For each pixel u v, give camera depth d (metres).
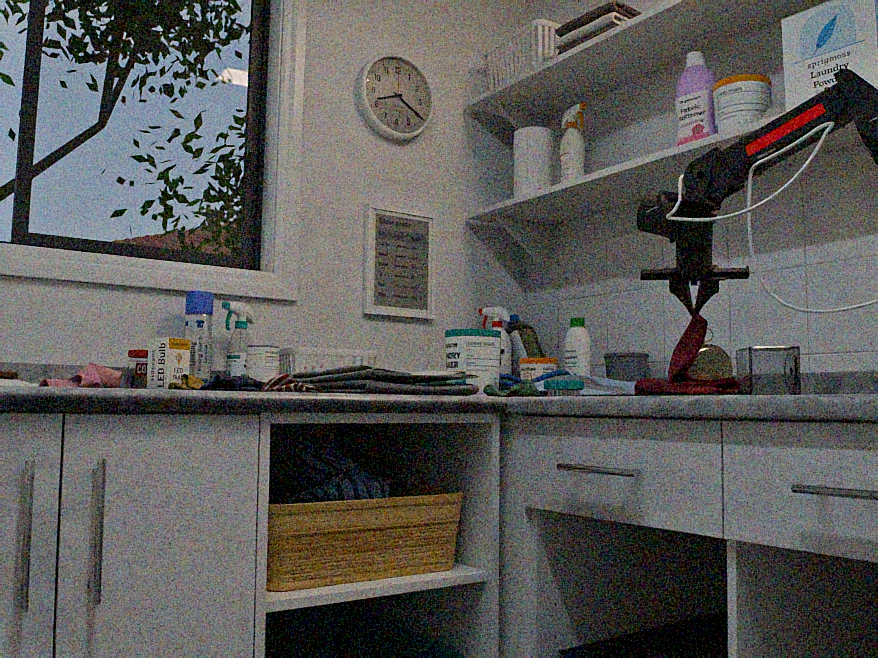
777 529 1.093
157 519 1.179
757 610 1.188
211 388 1.271
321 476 1.562
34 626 1.072
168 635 1.174
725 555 1.855
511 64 2.299
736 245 1.906
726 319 1.916
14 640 1.056
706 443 1.200
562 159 2.203
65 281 1.756
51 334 1.731
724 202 1.945
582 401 1.390
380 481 1.561
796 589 1.251
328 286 2.134
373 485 1.538
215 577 1.222
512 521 1.561
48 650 1.080
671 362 1.368
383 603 1.844
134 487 1.164
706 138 1.688
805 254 1.756
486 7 2.534
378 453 1.906
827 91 1.115
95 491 1.132
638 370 2.015
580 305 2.329
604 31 1.985
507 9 2.585
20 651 1.059
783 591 1.230
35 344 1.711
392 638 1.732
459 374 1.553
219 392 1.234
